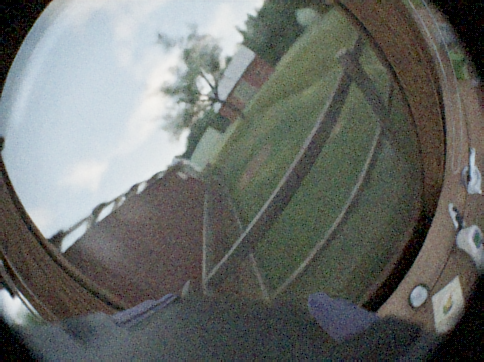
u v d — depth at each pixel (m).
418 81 0.069
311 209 1.562
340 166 1.455
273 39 30.532
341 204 1.216
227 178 6.349
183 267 1.577
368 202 0.941
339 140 1.647
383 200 0.805
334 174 1.492
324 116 0.670
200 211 3.468
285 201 0.730
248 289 1.615
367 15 0.059
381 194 0.844
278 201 0.723
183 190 3.992
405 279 0.131
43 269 0.058
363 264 0.710
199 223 2.906
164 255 1.563
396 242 0.547
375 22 0.059
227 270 0.772
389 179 0.812
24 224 0.061
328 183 1.517
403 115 0.758
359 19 0.077
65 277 0.084
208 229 1.472
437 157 0.107
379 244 0.675
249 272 1.828
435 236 0.098
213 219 3.509
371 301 0.304
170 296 0.087
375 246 0.698
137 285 0.965
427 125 0.102
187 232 2.349
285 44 30.718
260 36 30.020
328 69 2.849
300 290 1.049
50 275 0.063
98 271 0.781
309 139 0.693
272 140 4.015
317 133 0.681
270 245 1.829
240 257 0.763
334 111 0.672
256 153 4.666
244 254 0.762
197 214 3.220
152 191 2.787
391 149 0.815
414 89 0.088
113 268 0.931
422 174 0.193
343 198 1.227
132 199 2.089
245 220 2.814
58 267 0.084
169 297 0.085
